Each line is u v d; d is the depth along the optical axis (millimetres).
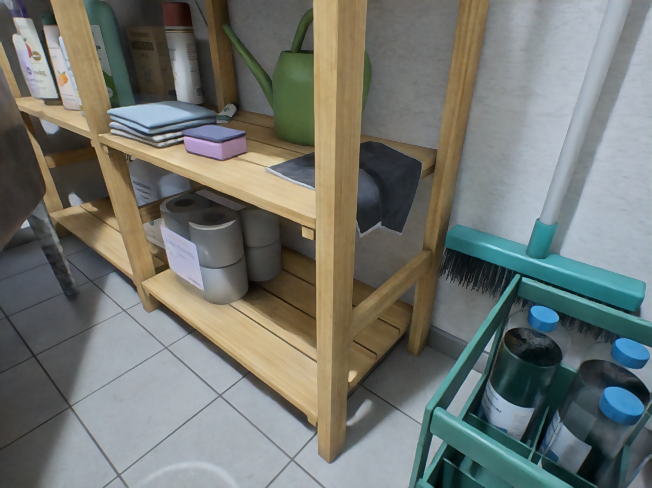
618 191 548
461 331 823
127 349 870
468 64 557
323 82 353
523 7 537
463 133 631
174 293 891
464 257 713
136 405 743
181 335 910
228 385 786
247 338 765
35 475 627
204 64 1034
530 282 561
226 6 873
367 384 791
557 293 541
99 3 725
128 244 875
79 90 718
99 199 1359
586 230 593
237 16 890
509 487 605
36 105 1005
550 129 573
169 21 869
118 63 778
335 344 514
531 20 537
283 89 668
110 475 628
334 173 388
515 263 615
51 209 1261
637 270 570
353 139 393
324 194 408
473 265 672
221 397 760
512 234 671
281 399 758
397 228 597
